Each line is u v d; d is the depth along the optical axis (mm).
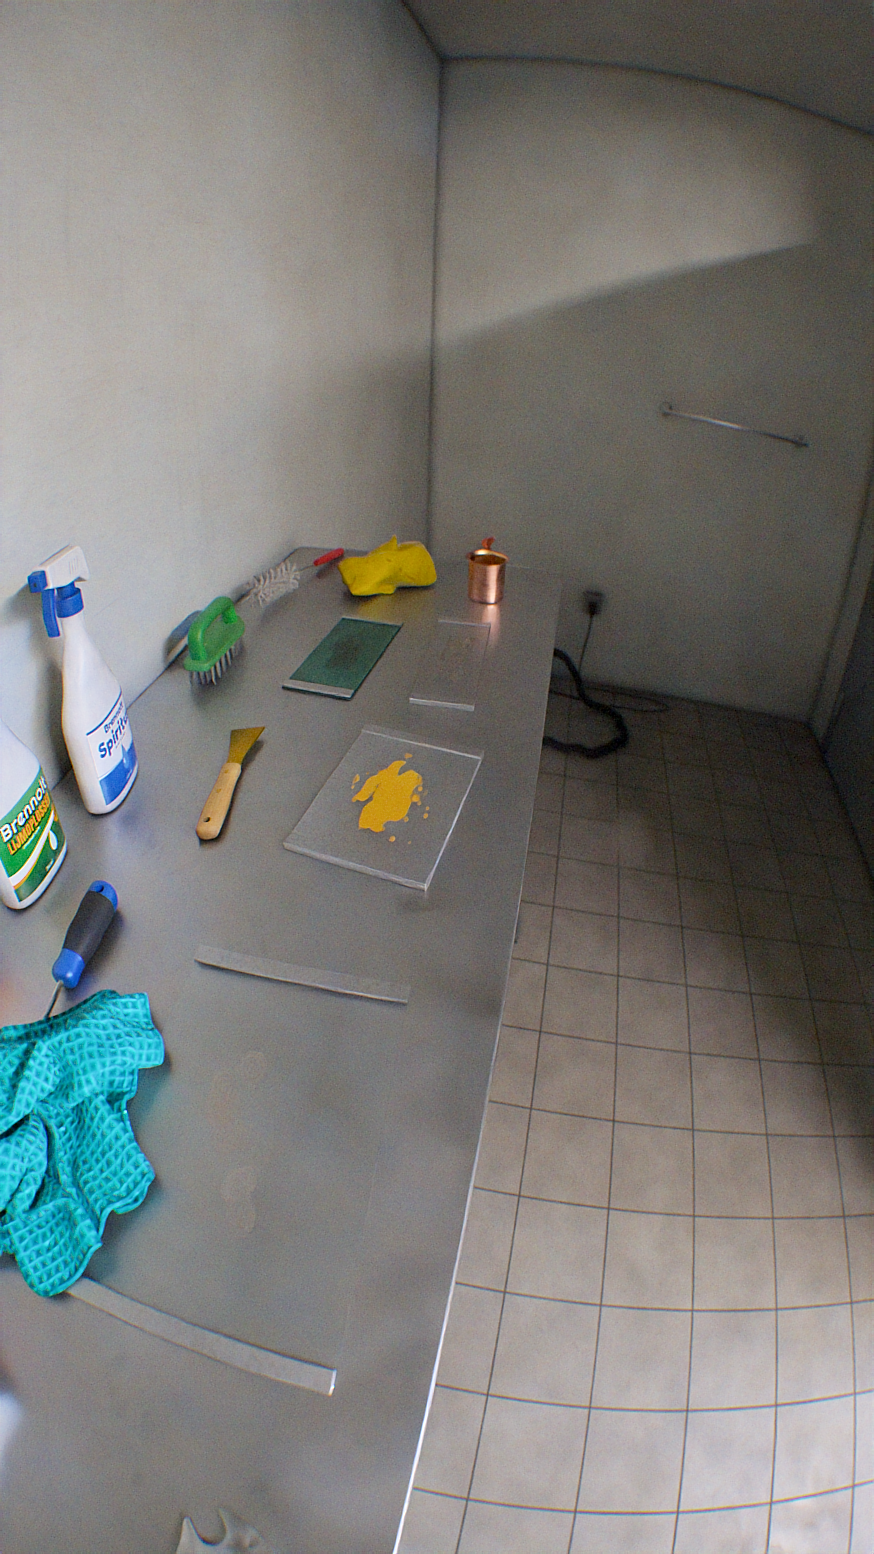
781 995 1593
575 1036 1517
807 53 984
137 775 729
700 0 908
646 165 1694
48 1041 395
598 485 2412
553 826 2115
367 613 1094
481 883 624
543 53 1475
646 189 1747
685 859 2010
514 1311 1017
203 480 956
